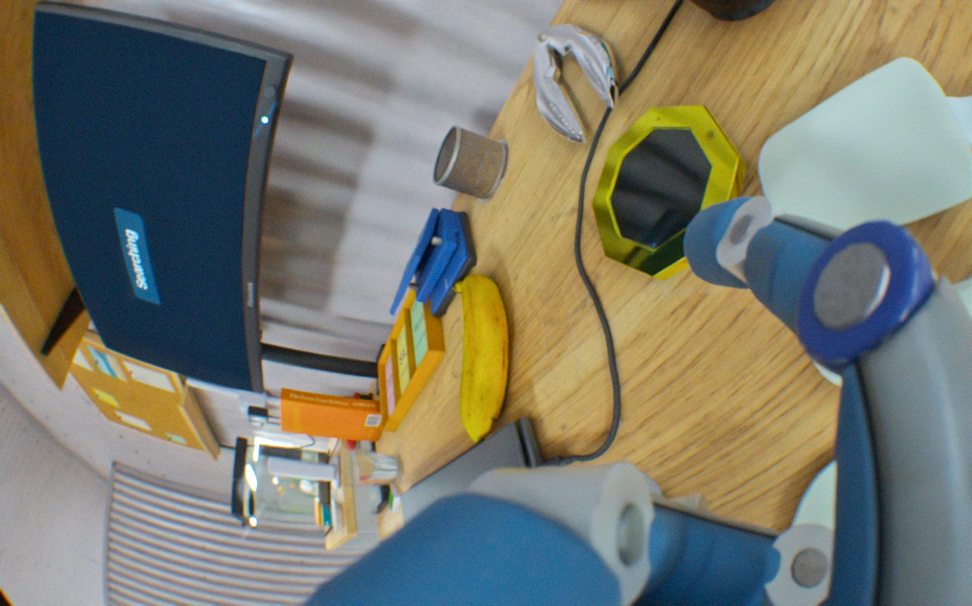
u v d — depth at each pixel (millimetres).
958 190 53
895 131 77
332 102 391
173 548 848
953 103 56
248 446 715
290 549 1382
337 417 517
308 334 648
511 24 406
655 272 172
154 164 206
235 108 213
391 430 504
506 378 268
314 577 1299
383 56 378
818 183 106
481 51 407
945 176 58
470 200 445
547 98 291
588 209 246
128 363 498
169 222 242
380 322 656
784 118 133
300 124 405
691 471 128
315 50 344
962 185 51
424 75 406
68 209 176
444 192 519
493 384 258
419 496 321
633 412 169
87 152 164
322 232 510
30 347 169
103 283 240
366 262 556
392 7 342
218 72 192
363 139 444
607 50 245
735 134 157
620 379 183
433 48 400
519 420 229
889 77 77
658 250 174
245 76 203
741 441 115
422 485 320
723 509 107
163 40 156
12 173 133
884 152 82
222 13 272
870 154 87
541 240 287
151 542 760
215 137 220
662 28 213
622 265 206
